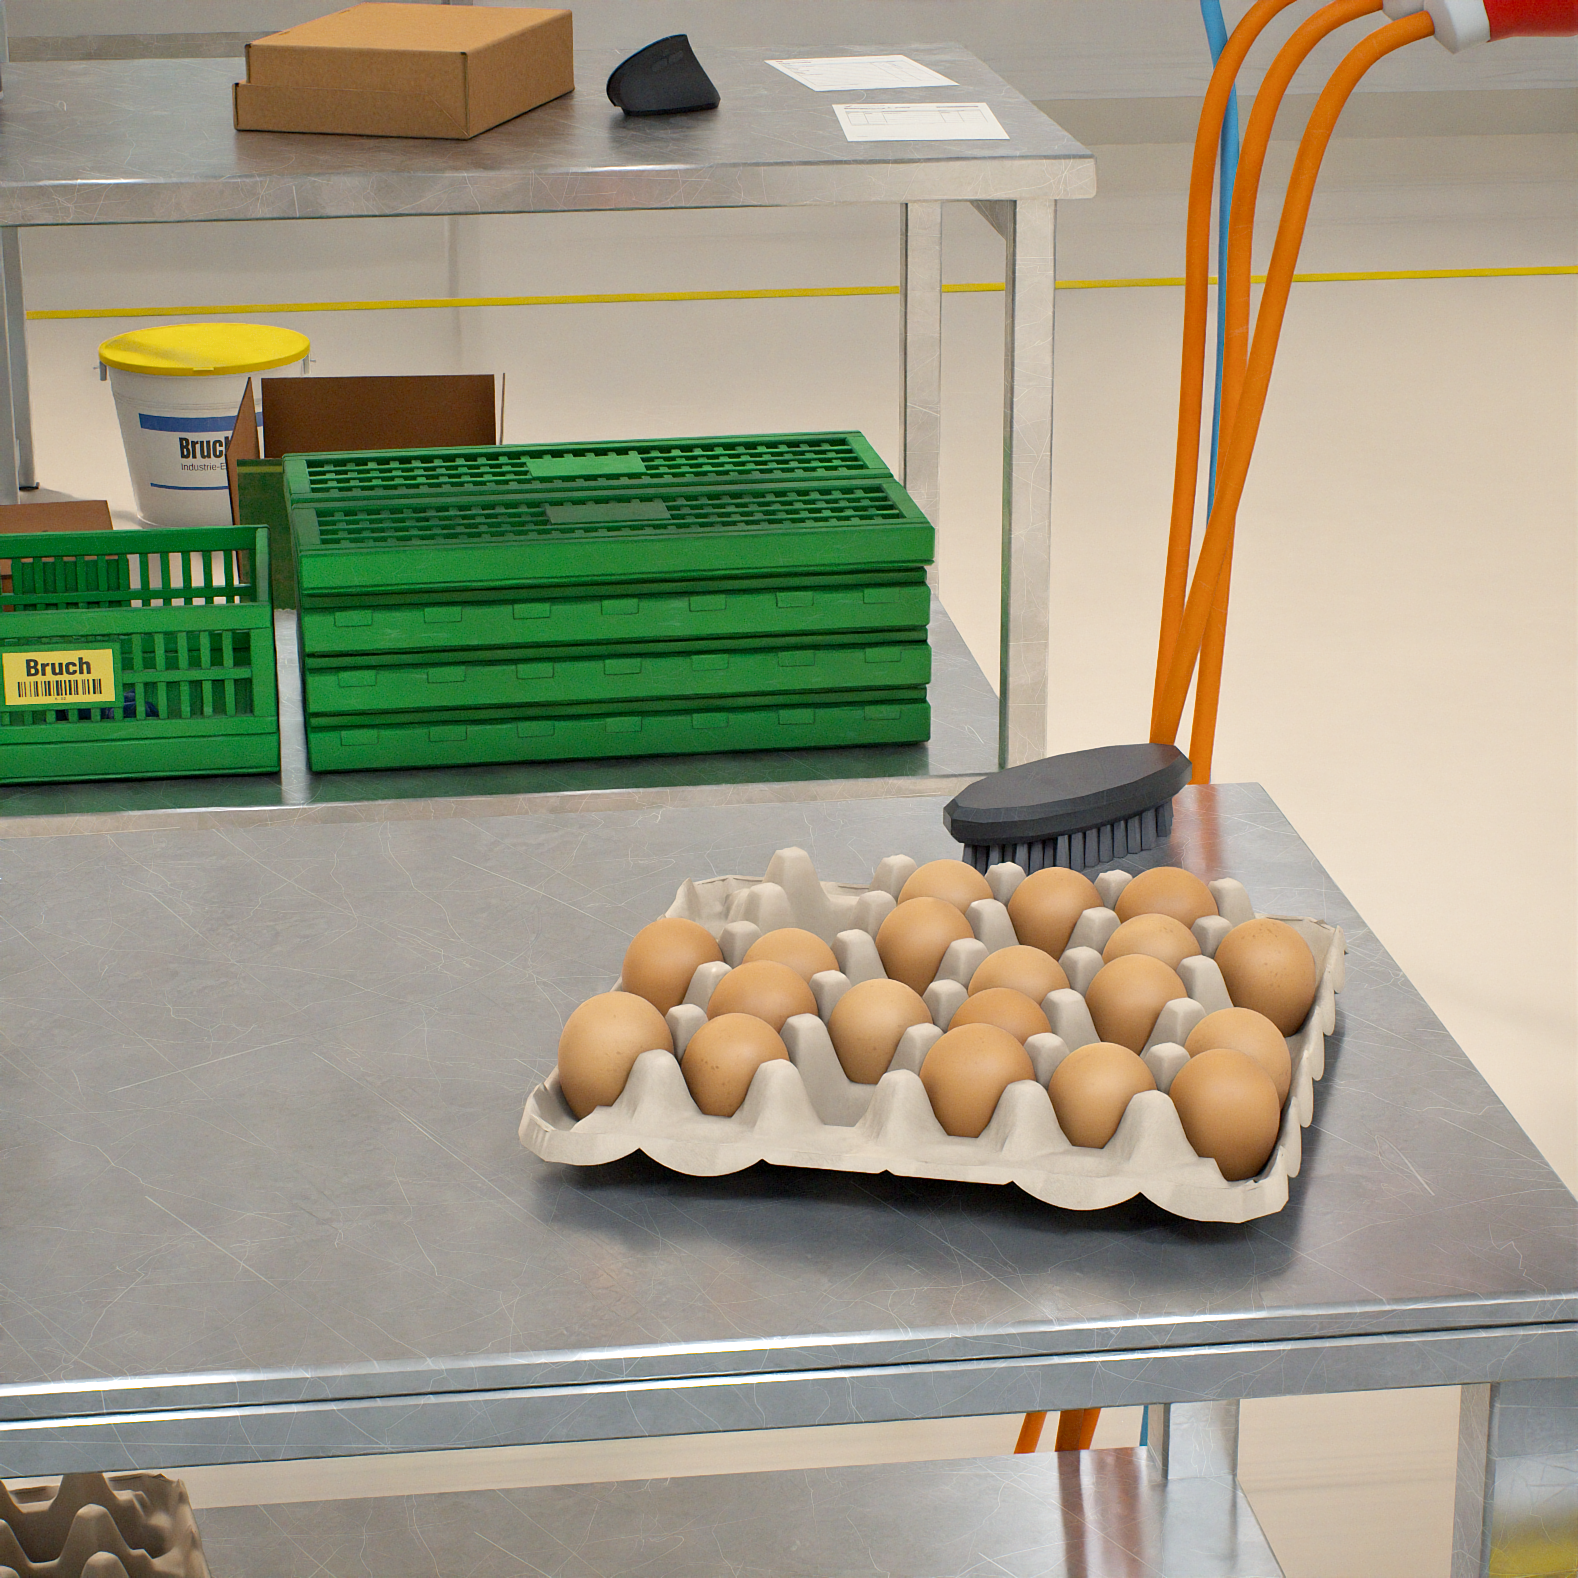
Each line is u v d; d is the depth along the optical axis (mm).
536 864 1863
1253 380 1877
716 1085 1512
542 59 3797
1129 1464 2054
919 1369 1406
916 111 3769
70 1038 1661
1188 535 2095
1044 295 3609
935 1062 1500
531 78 3771
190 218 3456
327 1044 1654
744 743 3798
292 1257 1459
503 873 1851
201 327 5682
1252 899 1815
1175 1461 2036
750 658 3770
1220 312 2059
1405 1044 1650
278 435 4920
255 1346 1391
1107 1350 1415
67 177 3446
